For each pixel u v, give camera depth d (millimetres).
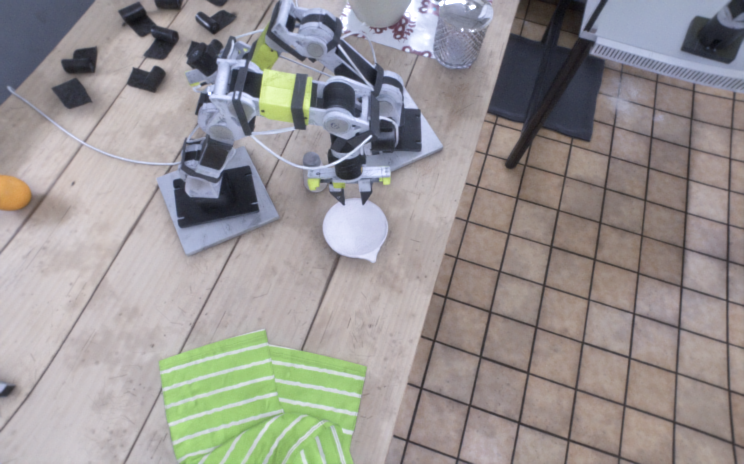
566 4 2169
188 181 852
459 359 1737
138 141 1059
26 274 919
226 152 771
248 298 922
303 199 1020
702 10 1404
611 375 1742
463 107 1147
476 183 2061
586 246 1958
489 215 1997
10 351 859
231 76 650
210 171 823
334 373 867
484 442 1624
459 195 1044
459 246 1933
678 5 1412
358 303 928
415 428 1632
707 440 1665
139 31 1194
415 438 1618
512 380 1716
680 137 2220
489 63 1209
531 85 2299
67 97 1059
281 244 973
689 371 1762
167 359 864
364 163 794
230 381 853
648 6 1408
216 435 815
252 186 998
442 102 1150
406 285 949
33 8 1259
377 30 1236
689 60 1328
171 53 1171
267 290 930
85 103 1058
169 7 1219
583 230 1989
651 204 2058
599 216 2021
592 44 1394
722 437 1673
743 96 2337
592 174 2108
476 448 1615
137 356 866
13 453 795
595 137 2195
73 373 848
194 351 872
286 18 801
